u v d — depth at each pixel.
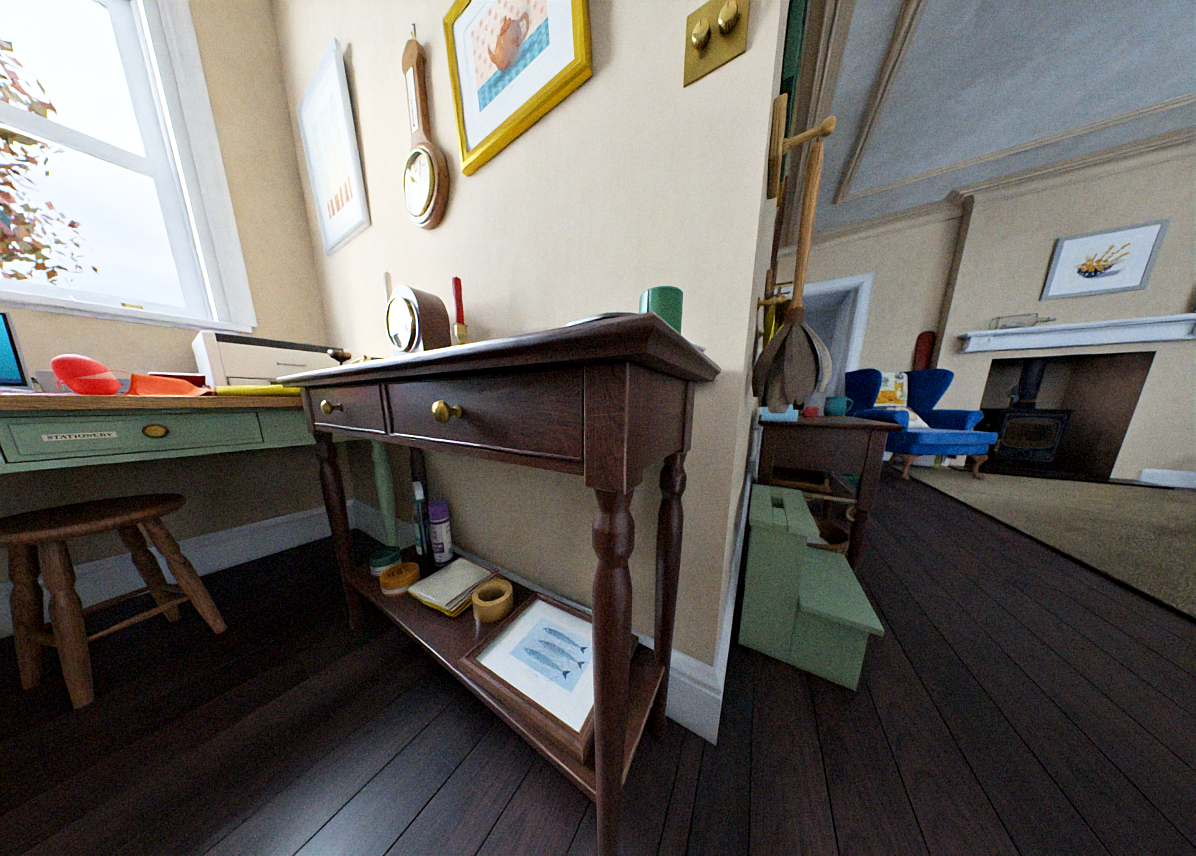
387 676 0.736
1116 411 2.579
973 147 2.207
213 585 1.099
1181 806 0.501
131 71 1.022
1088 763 0.561
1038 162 2.345
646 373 0.276
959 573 1.180
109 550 0.996
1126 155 2.235
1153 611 0.967
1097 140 2.147
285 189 1.263
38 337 0.866
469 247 0.776
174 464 1.091
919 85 1.775
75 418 0.572
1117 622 0.919
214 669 0.755
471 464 0.936
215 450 0.724
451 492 1.032
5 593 0.853
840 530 1.317
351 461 1.536
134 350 0.999
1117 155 2.249
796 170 2.424
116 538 1.005
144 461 1.037
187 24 1.011
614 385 0.247
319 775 0.542
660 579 0.527
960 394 2.963
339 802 0.505
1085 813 0.493
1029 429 2.996
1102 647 0.826
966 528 1.599
